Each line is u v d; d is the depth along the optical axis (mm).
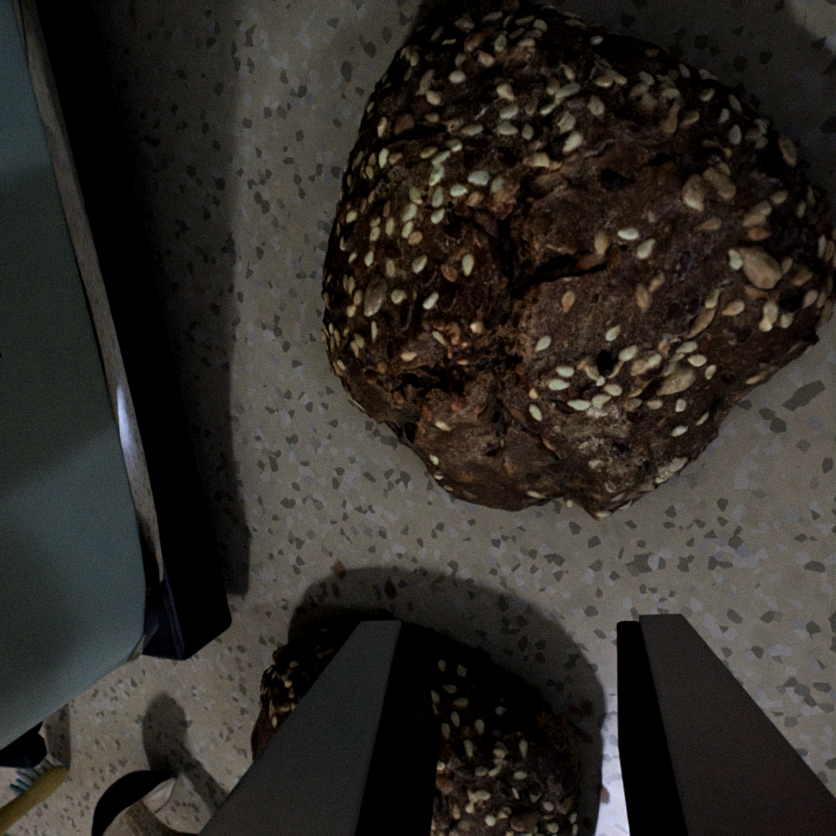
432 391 182
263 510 268
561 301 163
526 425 181
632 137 156
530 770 218
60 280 219
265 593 278
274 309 244
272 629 281
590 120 157
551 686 236
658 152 156
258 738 272
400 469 239
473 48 165
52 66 222
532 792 217
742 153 157
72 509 221
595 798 240
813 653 199
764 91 172
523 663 238
